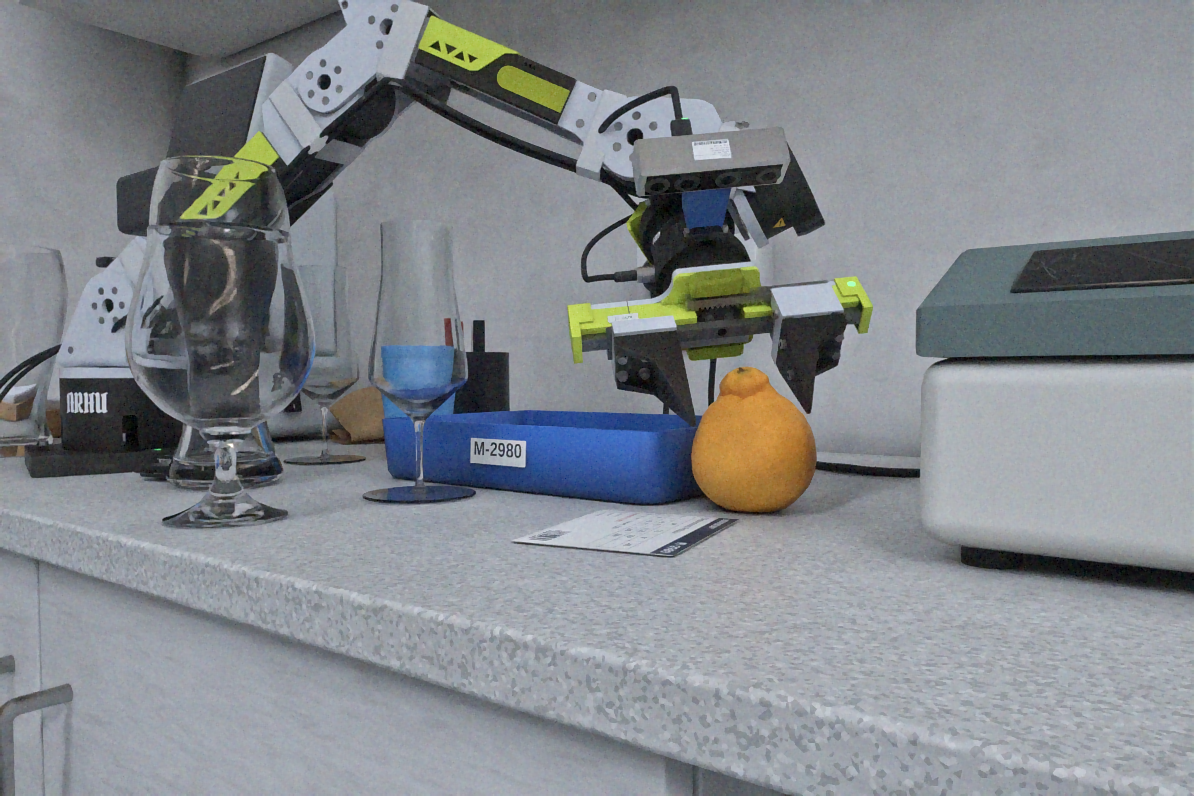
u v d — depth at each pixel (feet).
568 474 1.807
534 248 3.591
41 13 4.609
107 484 2.080
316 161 2.309
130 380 2.393
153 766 1.471
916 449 2.678
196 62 5.138
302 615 1.114
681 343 1.848
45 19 4.624
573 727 0.852
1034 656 0.810
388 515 1.616
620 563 1.207
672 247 1.874
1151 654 0.814
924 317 1.164
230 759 1.322
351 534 1.430
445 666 0.955
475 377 3.101
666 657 0.812
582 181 3.430
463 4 3.797
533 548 1.311
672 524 1.485
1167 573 1.135
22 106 4.547
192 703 1.386
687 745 0.768
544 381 3.579
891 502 1.748
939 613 0.954
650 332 1.713
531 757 0.948
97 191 4.842
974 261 1.273
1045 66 2.433
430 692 1.044
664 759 0.847
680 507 1.695
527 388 3.637
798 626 0.908
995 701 0.701
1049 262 1.171
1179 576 1.118
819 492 1.894
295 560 1.235
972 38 2.546
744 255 1.878
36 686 1.761
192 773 1.393
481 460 1.950
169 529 1.482
